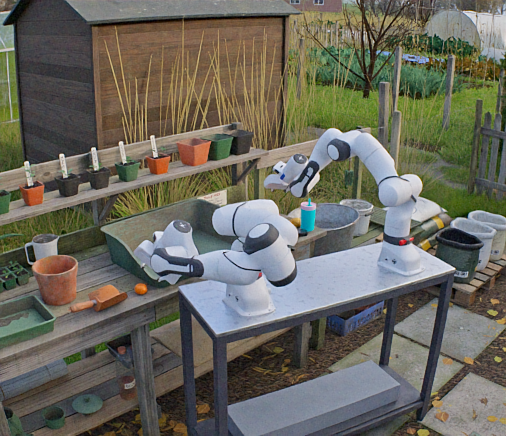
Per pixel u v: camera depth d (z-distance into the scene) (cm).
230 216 204.6
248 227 200.1
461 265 388.4
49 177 257.4
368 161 245.3
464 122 926.6
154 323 351.8
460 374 316.0
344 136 254.7
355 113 959.5
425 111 997.2
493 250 423.4
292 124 900.9
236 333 205.1
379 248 268.9
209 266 188.2
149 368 245.8
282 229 187.0
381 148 245.0
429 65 1678.5
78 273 252.2
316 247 335.6
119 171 267.2
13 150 726.1
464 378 311.7
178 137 303.0
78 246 273.0
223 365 207.3
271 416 250.6
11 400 250.5
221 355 205.3
